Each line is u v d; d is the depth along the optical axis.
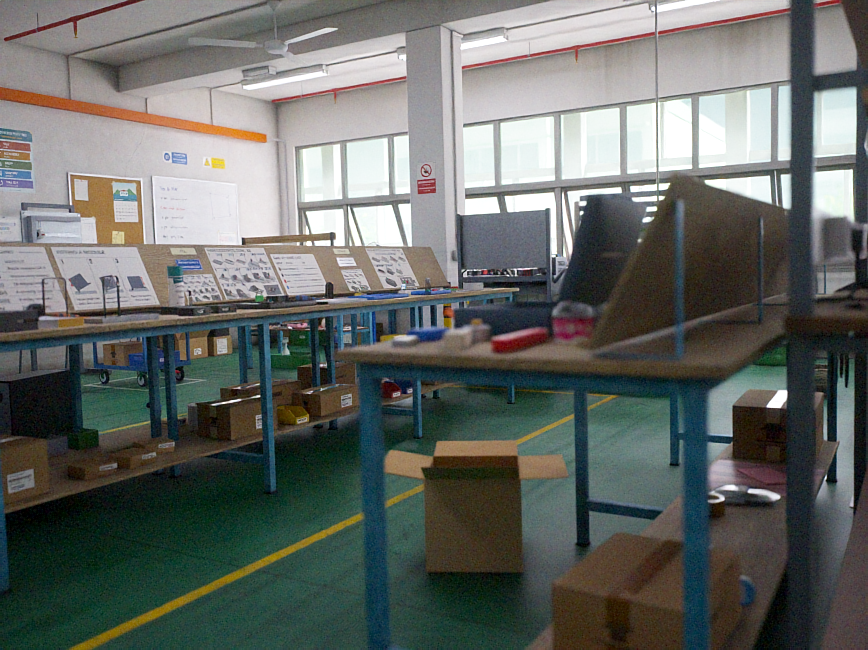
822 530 2.808
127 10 6.761
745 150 8.969
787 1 7.039
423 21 6.561
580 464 2.707
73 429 4.571
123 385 7.004
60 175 8.018
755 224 2.017
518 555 2.501
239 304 3.560
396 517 3.094
